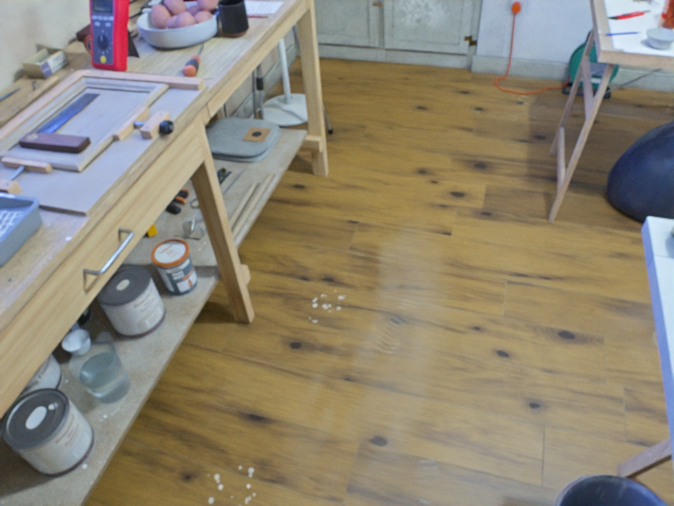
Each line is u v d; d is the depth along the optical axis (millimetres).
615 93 2846
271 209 2302
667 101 2762
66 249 922
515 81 2997
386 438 1526
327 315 1865
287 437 1547
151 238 1849
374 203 2288
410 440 1517
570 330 1754
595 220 2130
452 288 1919
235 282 1708
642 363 1645
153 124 1127
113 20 1323
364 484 1435
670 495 1353
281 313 1884
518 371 1656
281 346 1782
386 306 1878
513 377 1642
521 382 1628
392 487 1424
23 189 1025
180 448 1540
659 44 1561
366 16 3079
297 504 1406
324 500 1410
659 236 920
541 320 1791
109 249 1056
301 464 1486
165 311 1594
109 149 1108
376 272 1998
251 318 1856
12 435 1161
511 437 1503
